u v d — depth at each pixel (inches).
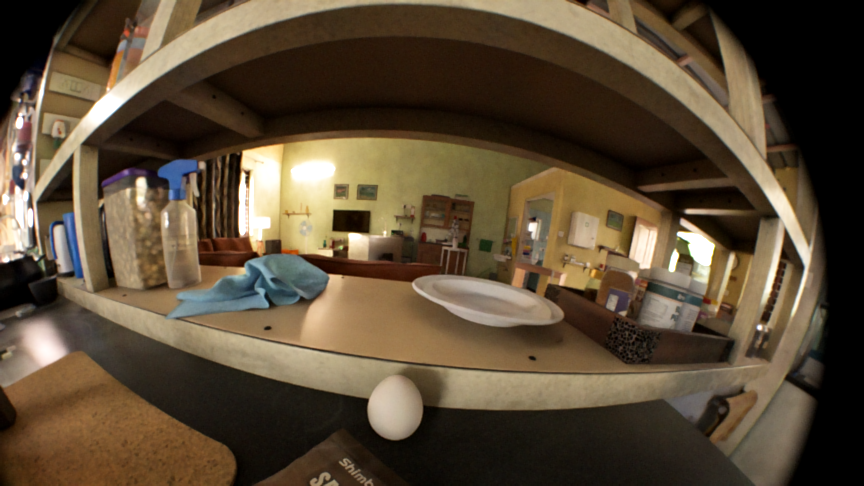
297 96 10.37
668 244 12.15
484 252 196.82
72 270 11.29
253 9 3.04
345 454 4.80
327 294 12.89
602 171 11.59
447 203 174.57
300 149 178.29
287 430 5.70
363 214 193.82
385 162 178.12
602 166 11.44
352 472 4.22
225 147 13.74
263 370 7.78
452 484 4.55
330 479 3.94
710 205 7.03
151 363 6.70
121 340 7.40
